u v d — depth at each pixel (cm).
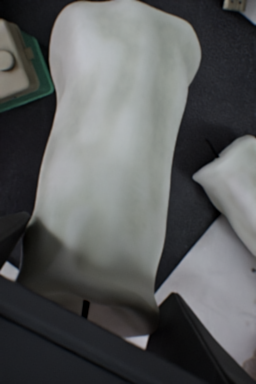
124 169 17.9
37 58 36.5
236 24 37.5
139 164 18.2
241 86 38.0
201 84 38.2
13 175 39.7
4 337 5.8
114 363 5.9
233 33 37.6
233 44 37.7
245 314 40.4
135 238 17.0
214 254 39.9
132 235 17.0
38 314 5.9
